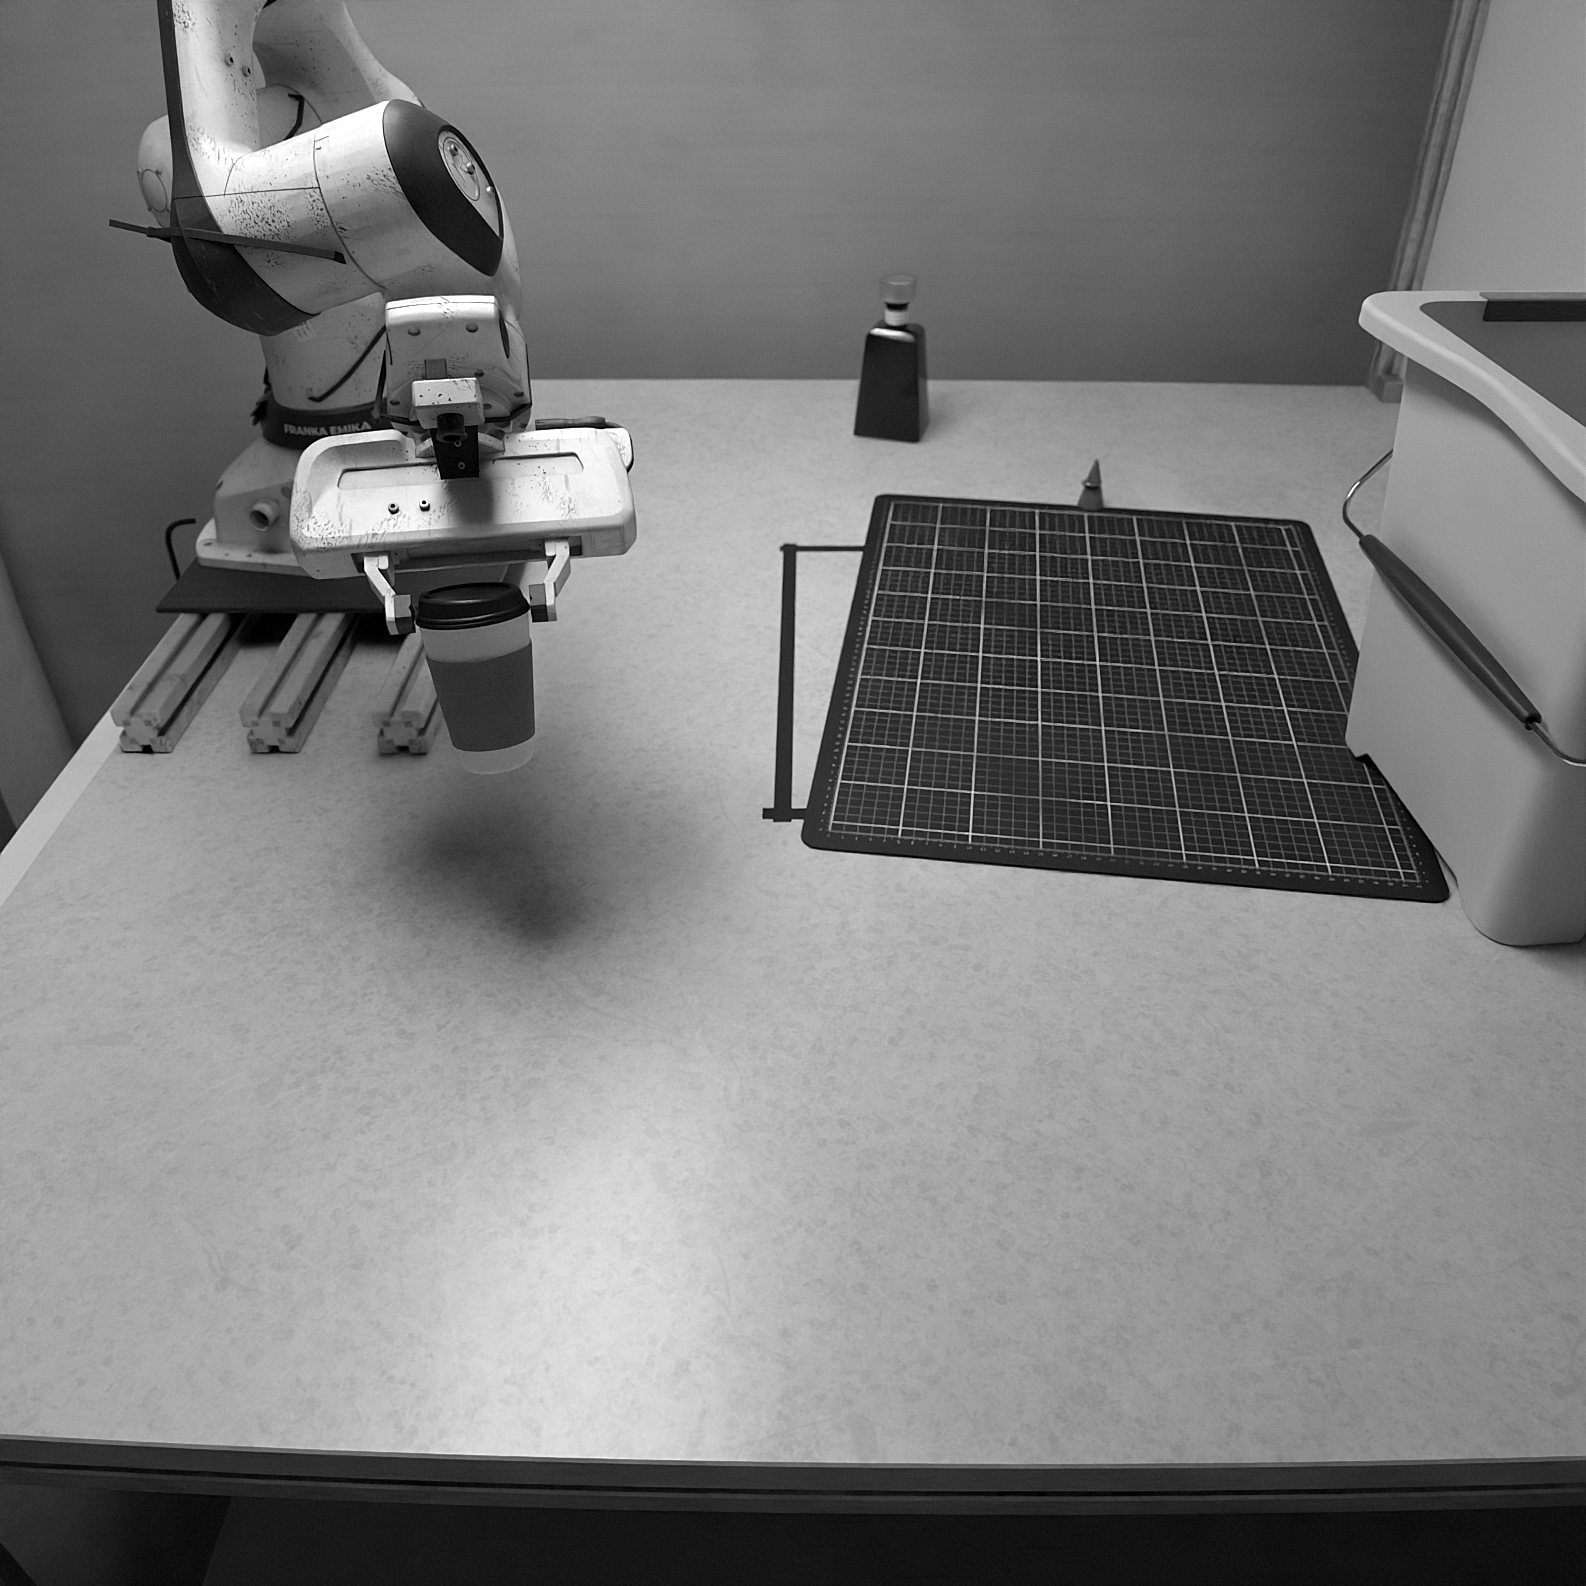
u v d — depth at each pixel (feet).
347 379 3.664
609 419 5.260
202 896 2.980
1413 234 5.112
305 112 3.319
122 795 3.285
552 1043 2.628
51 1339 2.104
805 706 3.595
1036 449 5.006
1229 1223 2.285
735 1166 2.390
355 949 2.843
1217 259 5.780
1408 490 2.928
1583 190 4.076
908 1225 2.289
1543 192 4.312
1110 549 4.320
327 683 3.625
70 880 3.024
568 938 2.870
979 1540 3.628
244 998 2.725
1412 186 5.081
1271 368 6.074
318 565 2.549
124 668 6.949
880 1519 3.677
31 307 5.819
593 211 5.634
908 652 3.801
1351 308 5.910
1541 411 2.340
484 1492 2.094
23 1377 2.050
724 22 5.208
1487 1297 2.159
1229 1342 2.105
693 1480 1.986
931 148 5.501
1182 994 2.728
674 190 5.589
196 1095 2.518
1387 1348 2.090
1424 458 2.839
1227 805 3.224
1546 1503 2.090
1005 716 3.537
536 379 6.069
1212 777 3.316
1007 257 5.771
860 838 3.127
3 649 6.571
